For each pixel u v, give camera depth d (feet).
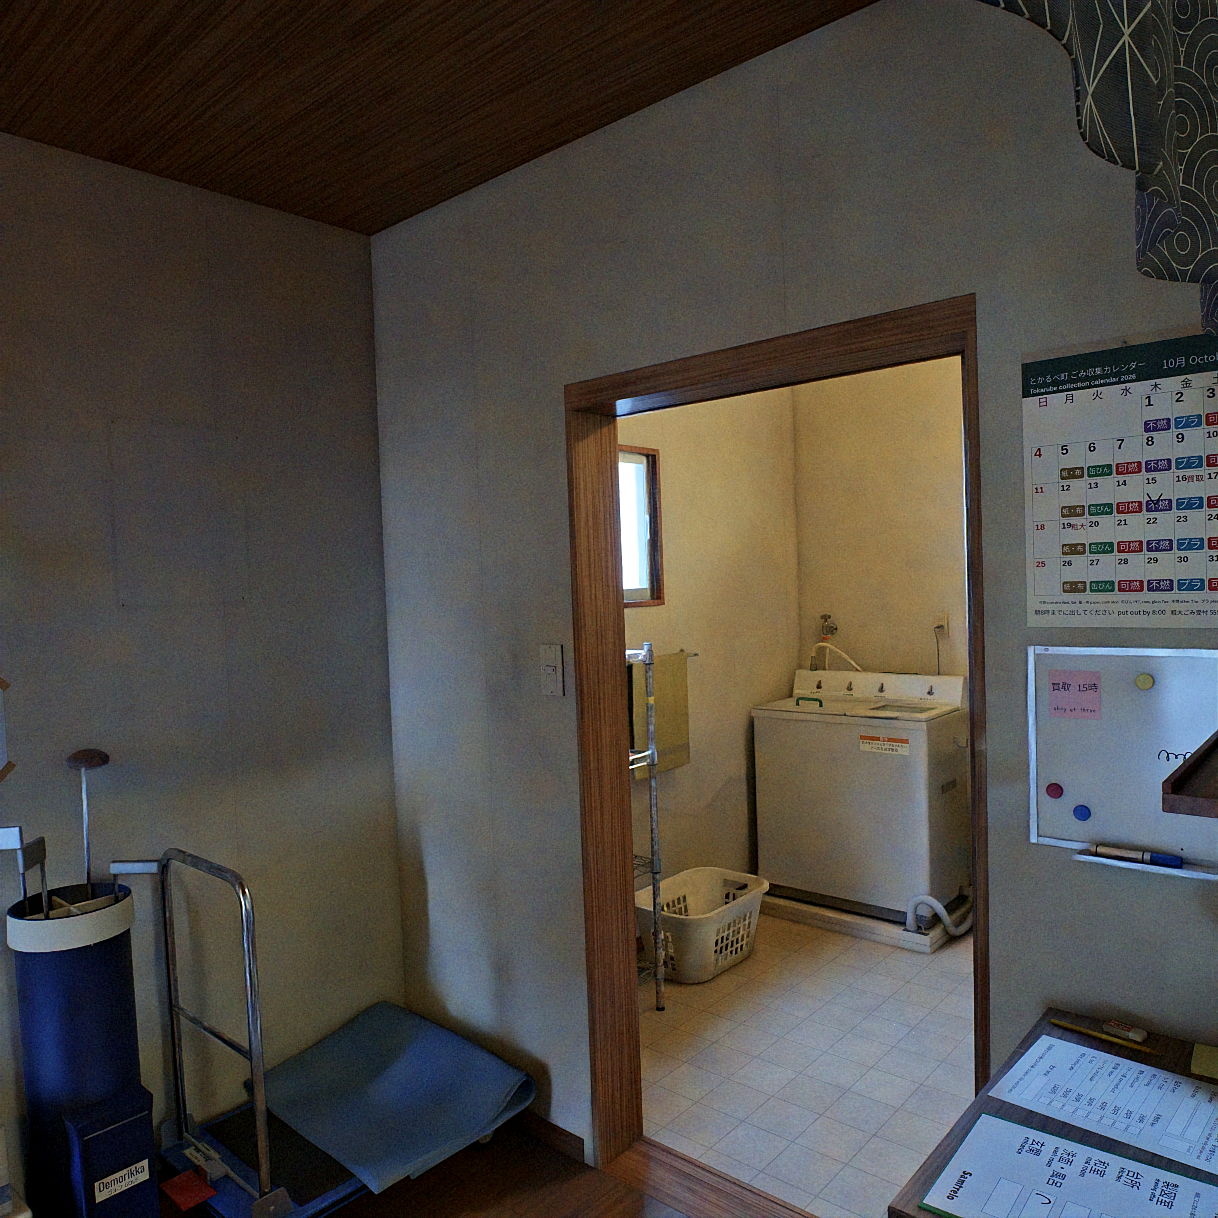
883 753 12.018
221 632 7.647
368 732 8.718
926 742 11.664
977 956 5.722
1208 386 4.370
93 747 6.893
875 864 12.170
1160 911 4.630
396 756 8.891
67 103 6.094
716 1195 7.012
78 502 6.819
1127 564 4.646
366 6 5.221
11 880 6.472
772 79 5.834
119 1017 6.172
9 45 5.403
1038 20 0.804
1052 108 4.761
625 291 6.721
